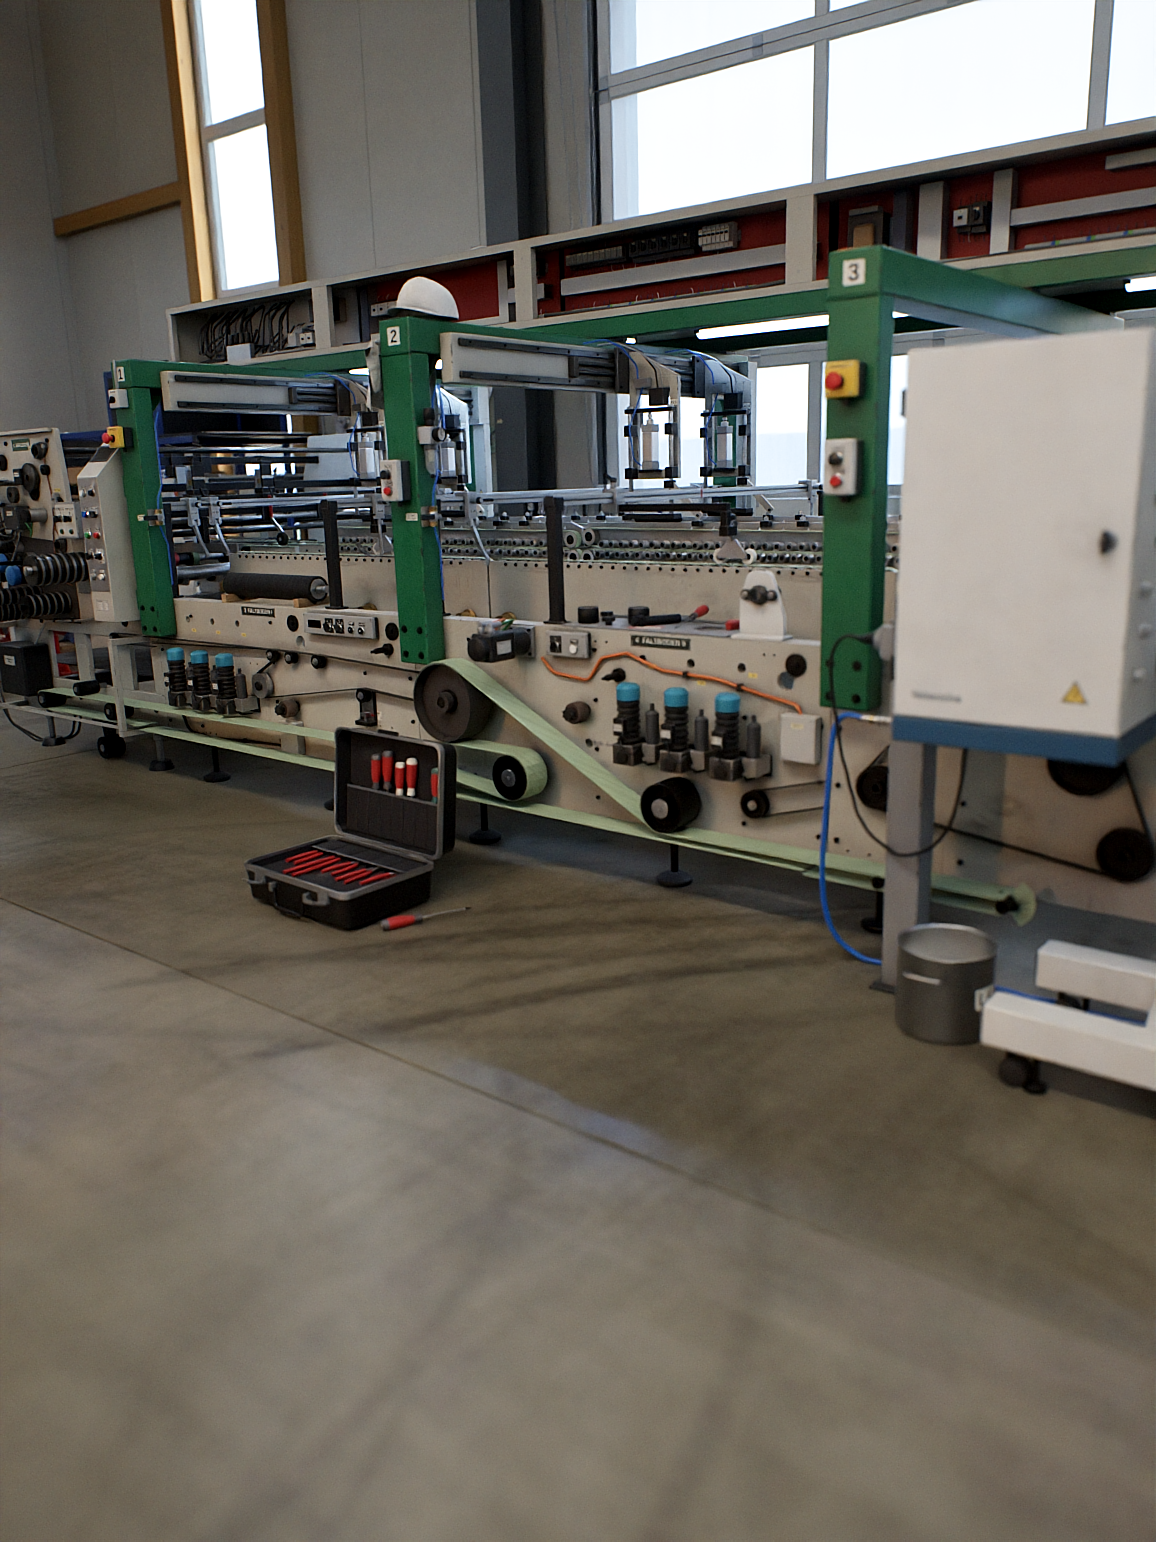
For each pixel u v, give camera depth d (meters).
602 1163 2.056
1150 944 2.918
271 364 5.411
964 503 2.111
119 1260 1.835
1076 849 2.652
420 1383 1.567
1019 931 3.023
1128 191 3.282
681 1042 2.486
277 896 3.308
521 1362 1.599
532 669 3.558
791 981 2.767
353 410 5.071
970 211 3.543
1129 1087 2.255
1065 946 2.508
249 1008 2.707
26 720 6.210
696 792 3.212
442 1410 1.520
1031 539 2.052
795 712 3.027
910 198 3.684
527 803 3.593
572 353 3.973
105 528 4.546
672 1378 1.563
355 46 7.902
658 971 2.844
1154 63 4.952
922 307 2.844
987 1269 1.756
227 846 3.932
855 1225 1.868
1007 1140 2.090
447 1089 2.321
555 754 3.572
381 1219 1.918
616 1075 2.357
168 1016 2.678
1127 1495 1.366
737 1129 2.150
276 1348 1.638
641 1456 1.440
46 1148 2.154
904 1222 1.872
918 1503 1.363
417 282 3.534
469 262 4.797
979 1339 1.616
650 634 3.260
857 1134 2.123
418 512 3.609
